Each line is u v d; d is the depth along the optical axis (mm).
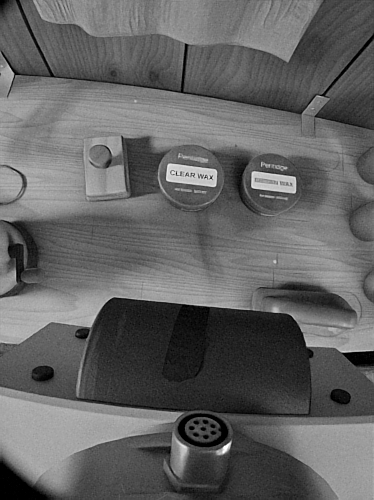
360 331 435
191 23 210
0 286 286
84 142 370
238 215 425
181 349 75
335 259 446
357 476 72
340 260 448
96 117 405
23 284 333
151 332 77
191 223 408
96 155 341
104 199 381
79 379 67
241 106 458
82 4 189
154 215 399
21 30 307
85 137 397
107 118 408
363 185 482
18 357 79
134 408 67
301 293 387
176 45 347
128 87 423
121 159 377
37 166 376
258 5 202
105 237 380
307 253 438
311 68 374
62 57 364
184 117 434
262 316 91
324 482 51
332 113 474
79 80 409
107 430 65
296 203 449
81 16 201
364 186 482
